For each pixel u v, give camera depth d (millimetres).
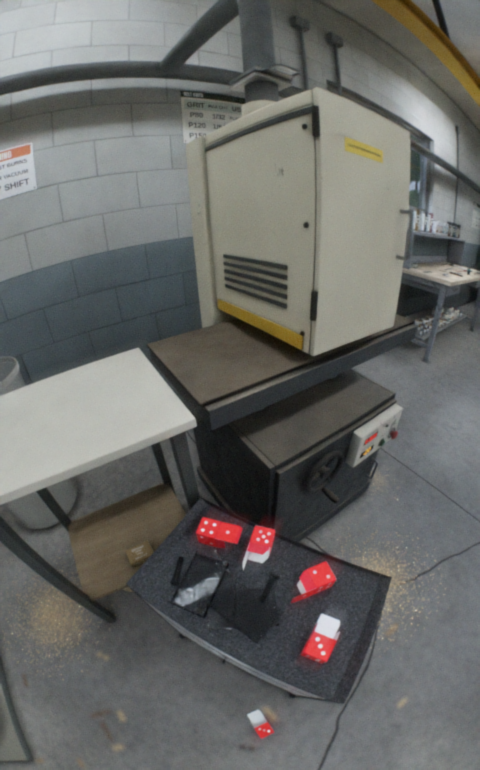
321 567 573
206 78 966
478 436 1707
